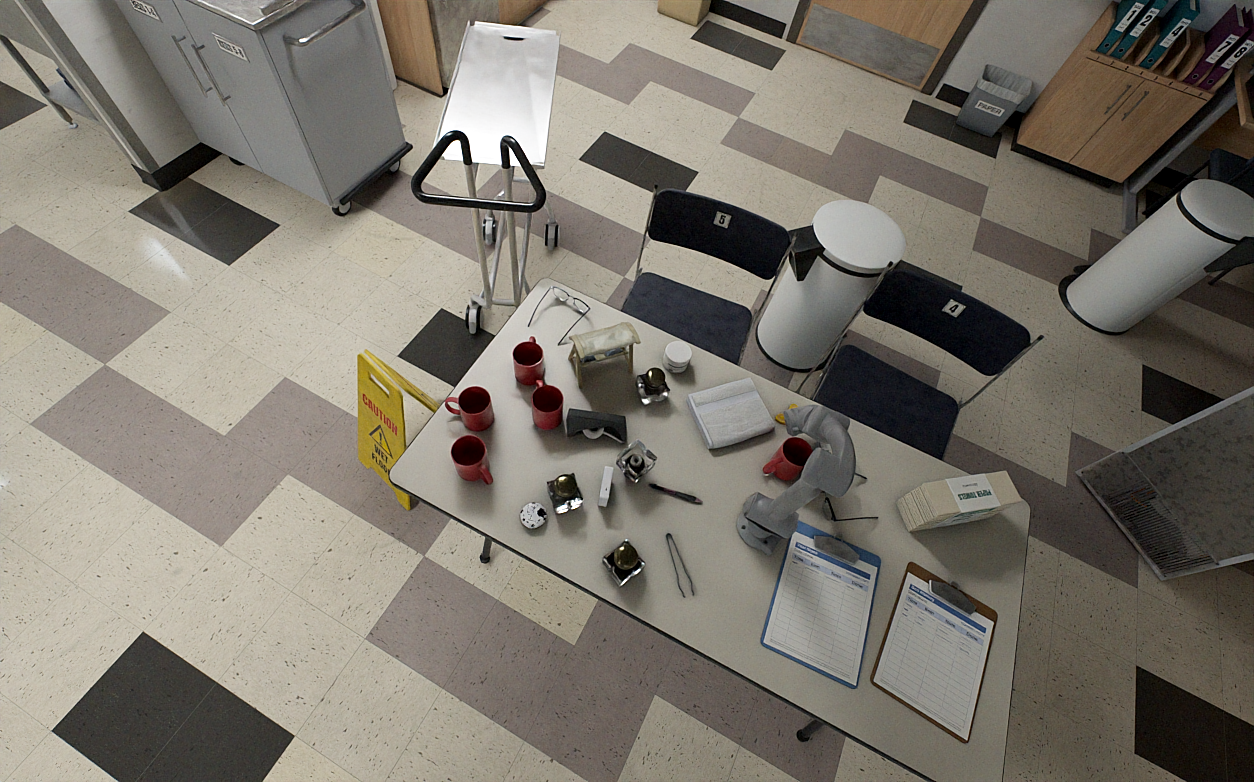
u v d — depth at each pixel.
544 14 3.879
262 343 2.376
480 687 1.830
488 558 2.004
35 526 1.932
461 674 1.843
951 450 2.465
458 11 3.079
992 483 1.404
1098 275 2.817
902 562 1.418
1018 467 2.458
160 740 1.676
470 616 1.932
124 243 2.558
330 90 2.304
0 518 1.933
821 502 1.477
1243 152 3.207
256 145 2.487
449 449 1.443
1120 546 2.319
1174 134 3.308
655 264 2.831
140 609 1.840
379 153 2.708
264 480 2.091
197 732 1.694
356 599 1.922
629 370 1.603
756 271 2.065
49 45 2.177
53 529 1.933
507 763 1.736
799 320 2.331
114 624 1.811
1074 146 3.418
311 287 2.544
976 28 3.489
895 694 1.259
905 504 1.457
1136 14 2.895
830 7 3.758
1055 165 3.591
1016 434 2.543
